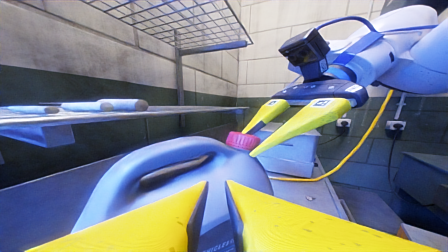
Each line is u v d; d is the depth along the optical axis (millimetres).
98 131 384
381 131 968
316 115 157
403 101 882
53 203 304
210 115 908
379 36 182
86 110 145
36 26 272
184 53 546
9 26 247
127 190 109
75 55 325
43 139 103
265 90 1191
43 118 93
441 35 166
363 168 1053
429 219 976
